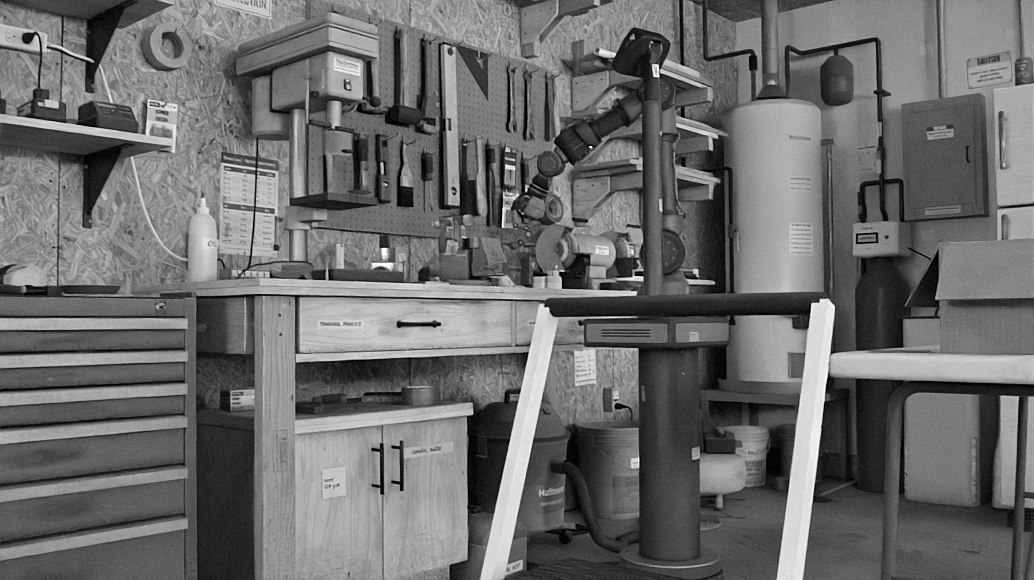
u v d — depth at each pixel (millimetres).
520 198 2655
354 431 2465
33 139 2211
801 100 4440
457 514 2743
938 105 4329
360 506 2473
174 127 2602
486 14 3617
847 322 4700
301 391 2935
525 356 3744
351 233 3099
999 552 3133
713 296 1177
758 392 4352
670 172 2647
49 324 1872
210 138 2715
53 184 2371
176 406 2106
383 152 3145
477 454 3260
